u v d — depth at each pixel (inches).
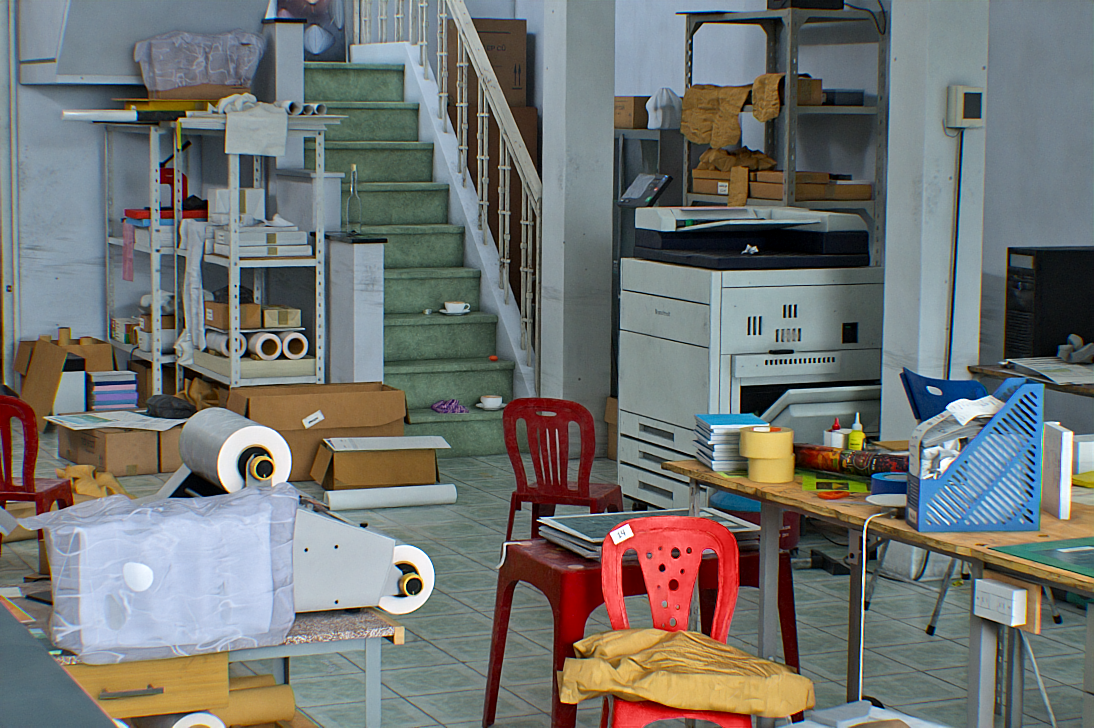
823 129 397.98
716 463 214.57
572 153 404.62
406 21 509.32
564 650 216.54
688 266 335.09
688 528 213.86
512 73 505.93
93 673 183.93
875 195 377.48
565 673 199.34
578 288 408.04
